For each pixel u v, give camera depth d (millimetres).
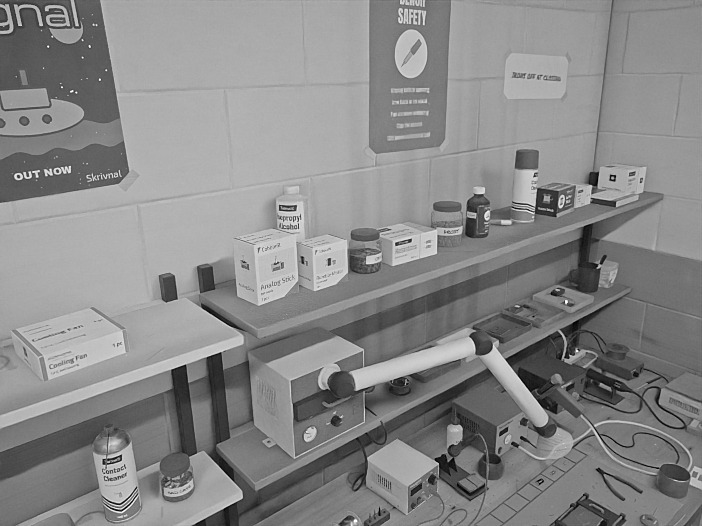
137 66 1007
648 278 2068
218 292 1151
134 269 1089
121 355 901
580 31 1871
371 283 1184
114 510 1034
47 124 936
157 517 1058
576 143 2016
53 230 980
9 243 941
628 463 1629
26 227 952
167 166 1083
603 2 1919
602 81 2034
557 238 2085
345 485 1564
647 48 1903
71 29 926
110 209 1036
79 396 807
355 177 1392
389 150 1441
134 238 1075
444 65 1498
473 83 1591
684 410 1838
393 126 1431
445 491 1535
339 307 1093
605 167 1943
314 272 1135
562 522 1366
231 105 1138
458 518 1442
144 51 1008
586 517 1385
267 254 1069
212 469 1183
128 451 1023
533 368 1928
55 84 929
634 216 2058
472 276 1798
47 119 934
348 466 1625
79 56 942
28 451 1039
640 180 1945
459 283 1766
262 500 1443
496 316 1844
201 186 1138
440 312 1735
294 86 1225
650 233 2027
